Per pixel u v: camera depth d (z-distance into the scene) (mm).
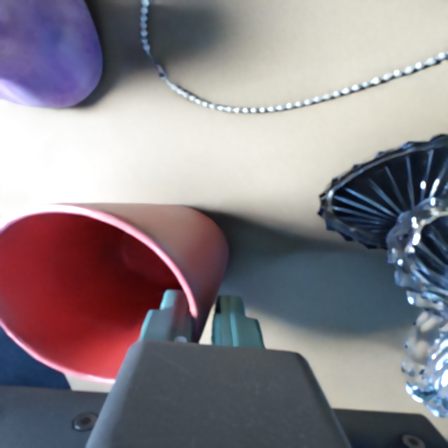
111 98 212
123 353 167
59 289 188
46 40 177
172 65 196
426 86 164
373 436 65
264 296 222
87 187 237
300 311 218
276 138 191
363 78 170
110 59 205
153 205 174
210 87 193
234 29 181
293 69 178
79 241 198
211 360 55
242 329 118
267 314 225
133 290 222
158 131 210
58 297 186
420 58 161
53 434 58
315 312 215
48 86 195
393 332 204
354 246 196
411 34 159
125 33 198
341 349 217
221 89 192
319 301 212
